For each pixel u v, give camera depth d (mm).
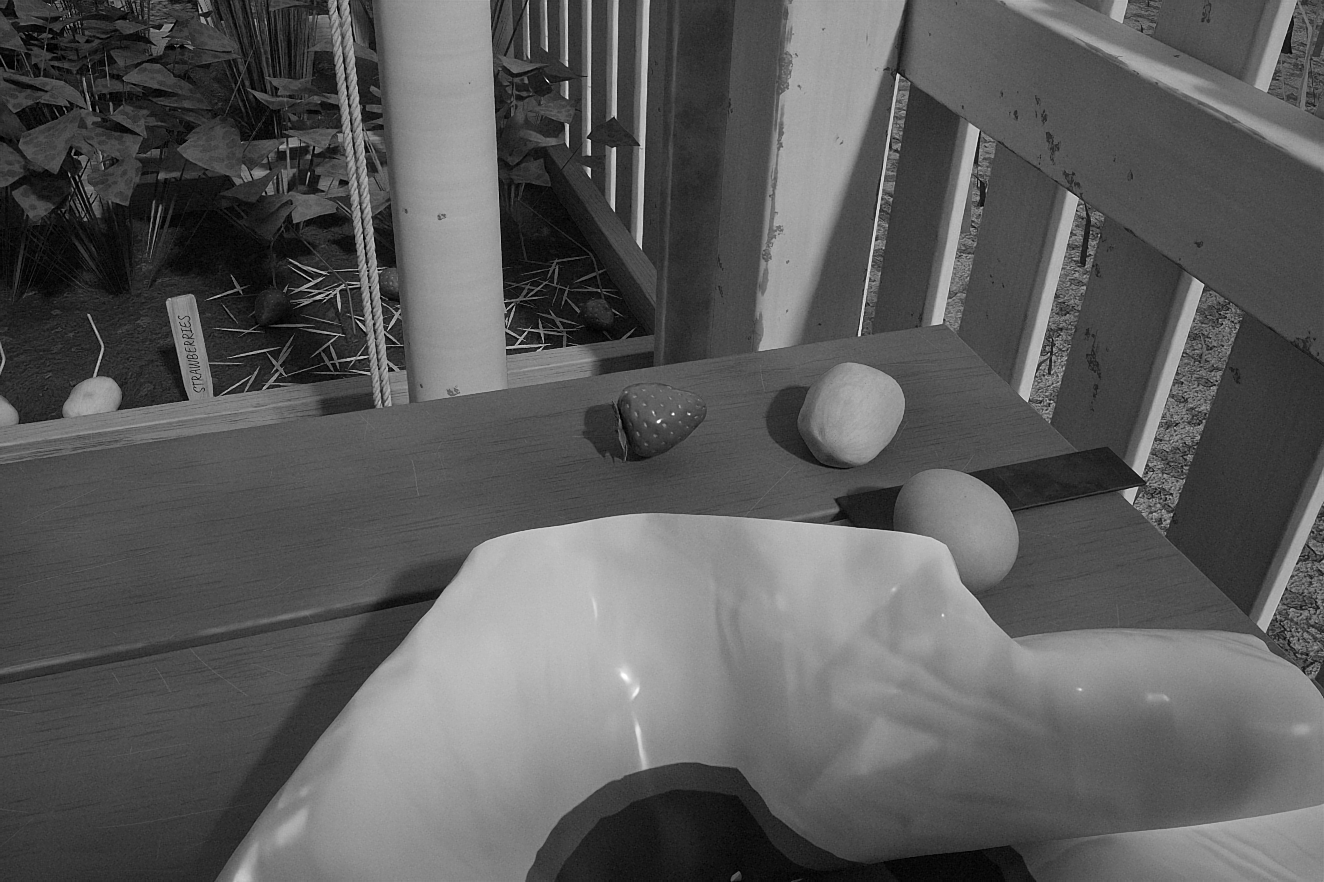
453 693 324
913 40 719
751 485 509
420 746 310
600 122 1514
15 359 1078
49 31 1183
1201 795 293
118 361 1080
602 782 341
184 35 1440
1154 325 624
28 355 1084
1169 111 531
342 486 499
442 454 519
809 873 324
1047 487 512
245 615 436
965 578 436
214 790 375
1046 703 288
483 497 496
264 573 454
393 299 1192
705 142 899
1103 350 665
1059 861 347
